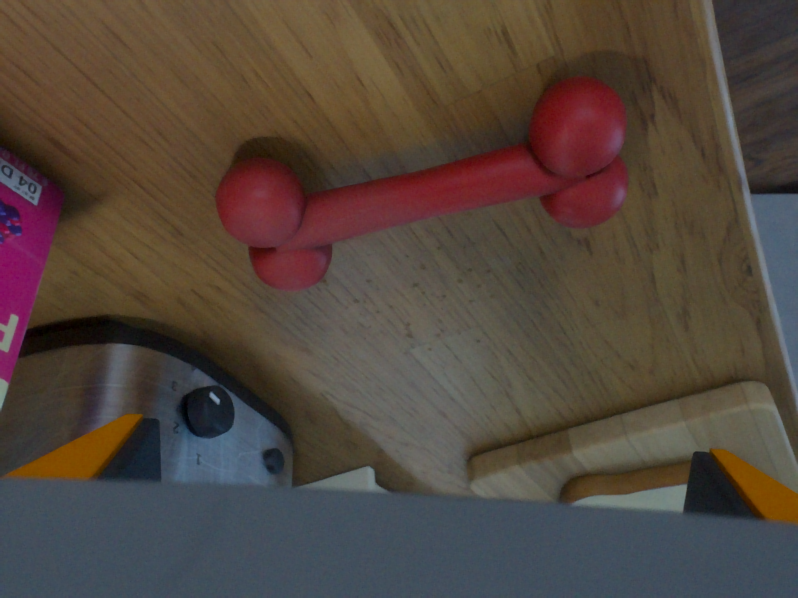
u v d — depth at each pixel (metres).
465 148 0.291
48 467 0.082
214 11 0.241
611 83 0.272
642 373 0.434
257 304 0.359
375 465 0.507
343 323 0.376
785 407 0.476
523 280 0.359
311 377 0.414
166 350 0.356
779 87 1.452
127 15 0.241
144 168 0.289
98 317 0.359
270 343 0.386
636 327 0.397
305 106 0.271
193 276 0.340
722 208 0.329
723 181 0.316
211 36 0.247
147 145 0.280
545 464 0.480
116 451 0.086
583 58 0.263
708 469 0.090
